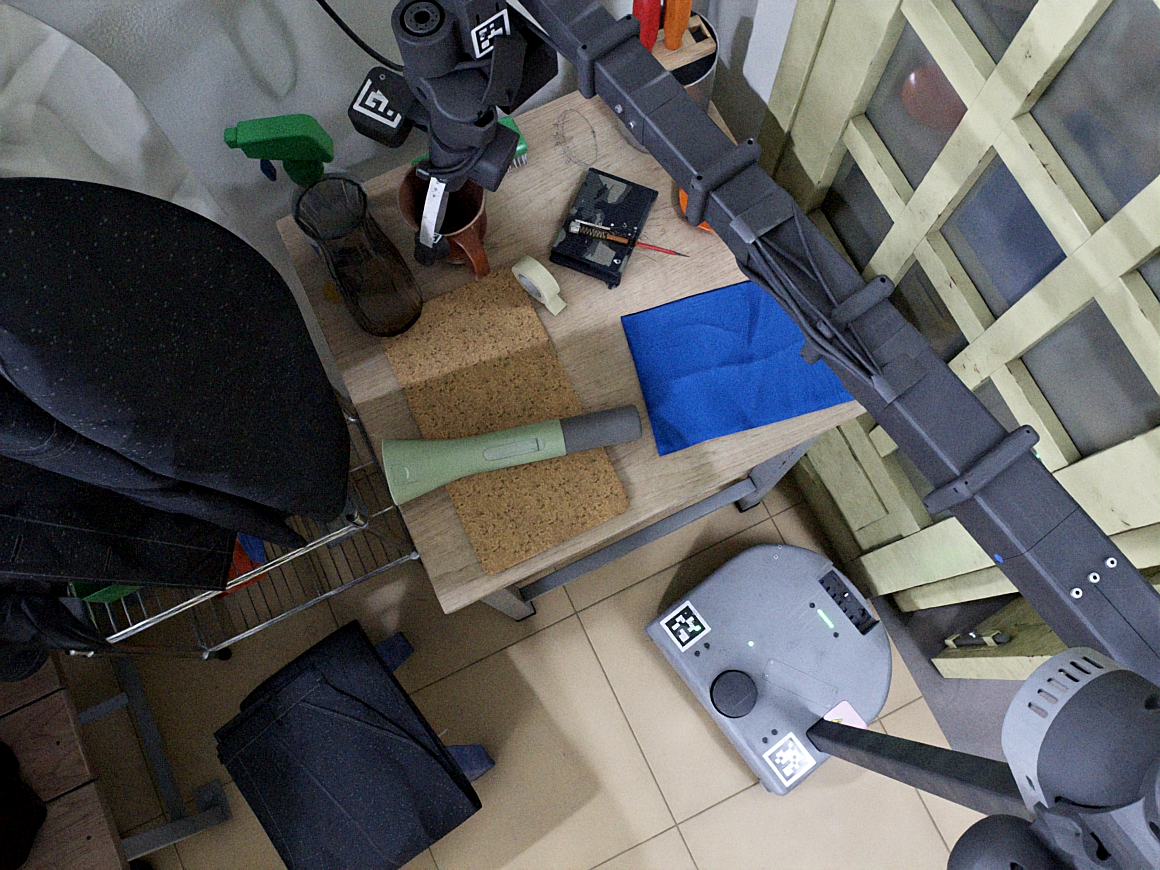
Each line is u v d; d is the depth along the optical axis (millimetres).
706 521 1686
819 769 1577
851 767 1577
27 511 663
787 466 1337
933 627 1633
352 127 1025
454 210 1019
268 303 674
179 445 634
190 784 1585
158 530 866
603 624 1643
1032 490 514
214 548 990
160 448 617
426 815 1304
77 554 733
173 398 612
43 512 683
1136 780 326
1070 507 512
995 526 515
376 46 927
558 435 941
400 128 742
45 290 479
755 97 1114
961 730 1589
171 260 564
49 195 457
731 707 1436
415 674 1626
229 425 696
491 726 1602
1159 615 496
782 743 1436
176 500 748
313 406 851
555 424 947
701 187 562
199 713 1614
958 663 1490
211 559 985
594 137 1075
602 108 1085
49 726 1228
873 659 1466
